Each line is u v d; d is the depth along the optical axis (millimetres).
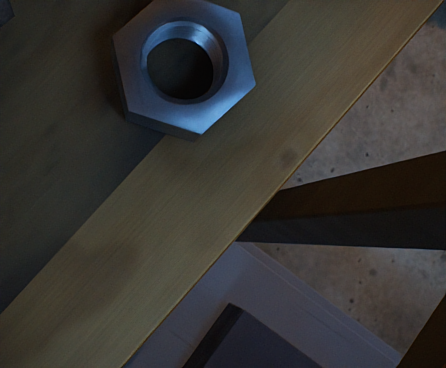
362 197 397
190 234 201
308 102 208
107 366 196
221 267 1008
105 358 196
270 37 208
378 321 1192
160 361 989
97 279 197
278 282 1018
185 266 200
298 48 209
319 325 1023
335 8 211
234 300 1008
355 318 1186
